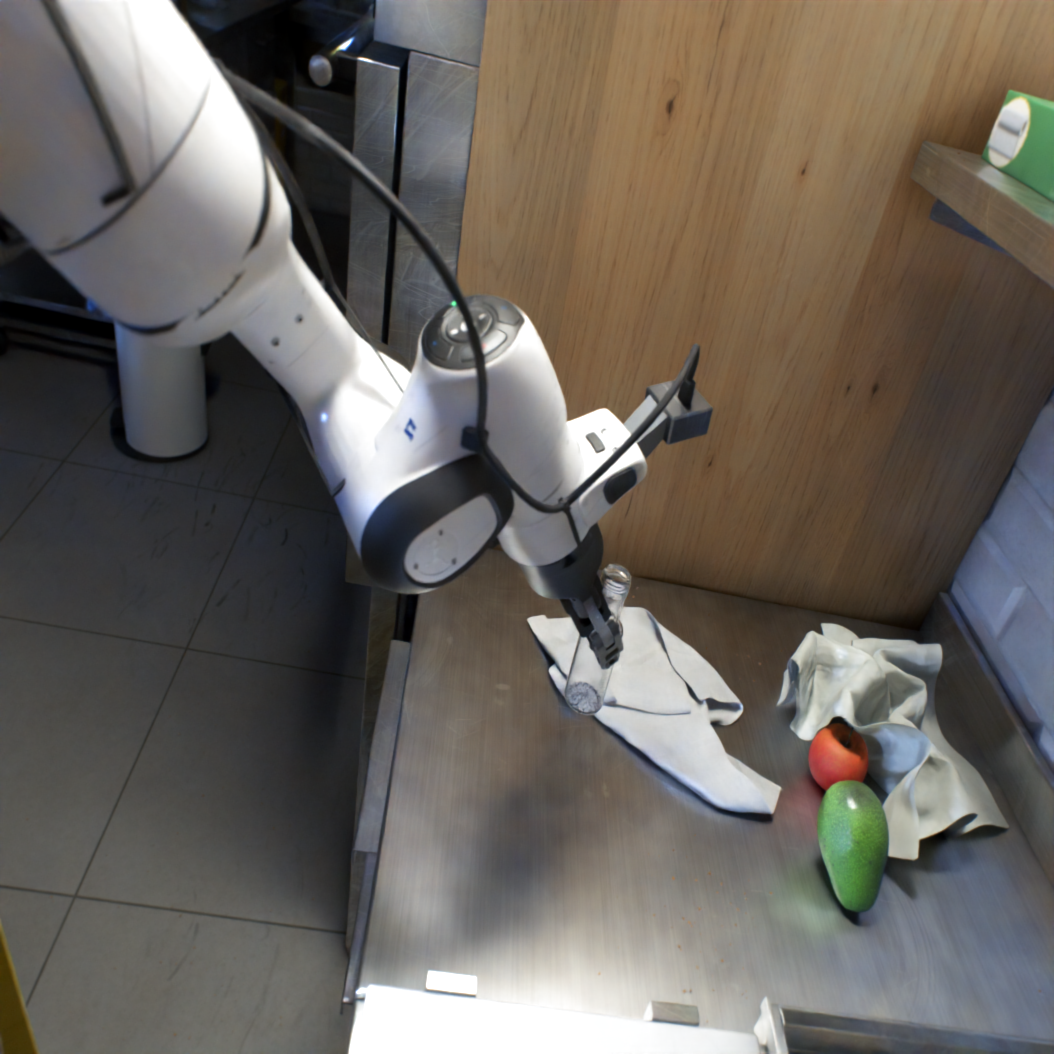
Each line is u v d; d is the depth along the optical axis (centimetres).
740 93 76.9
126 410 247.2
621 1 73.1
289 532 241.5
